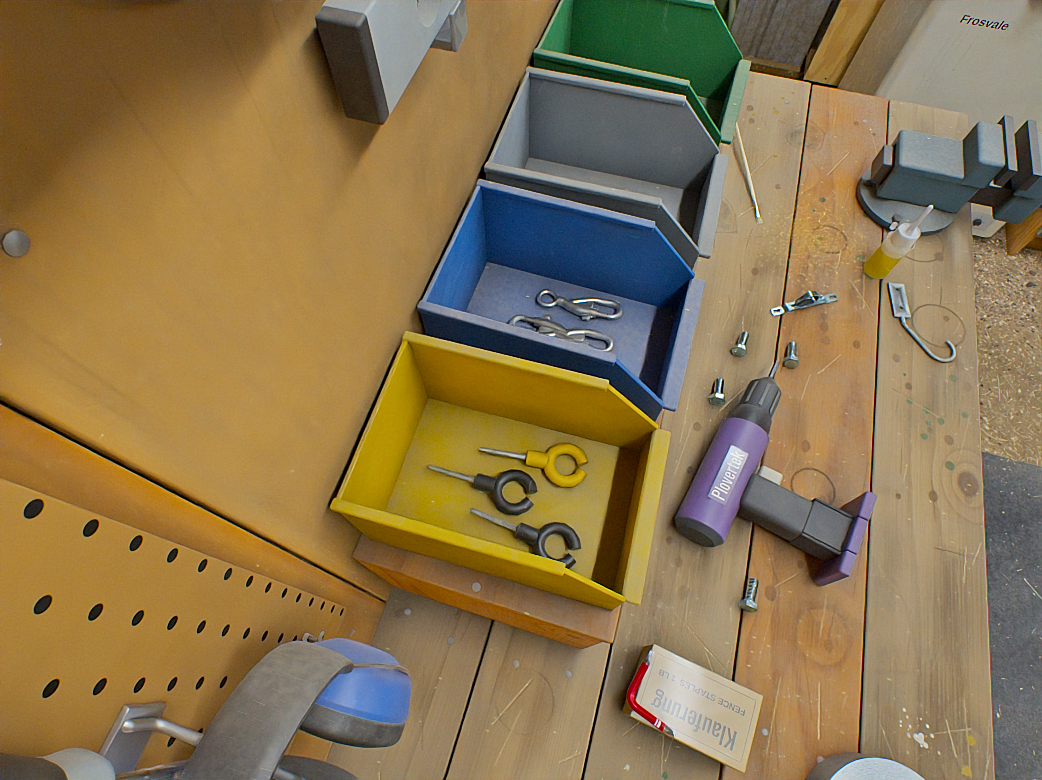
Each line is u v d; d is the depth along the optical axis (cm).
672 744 62.8
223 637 29.8
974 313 86.8
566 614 49.8
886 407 80.1
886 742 62.8
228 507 31.1
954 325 85.9
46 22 16.0
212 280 25.2
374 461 47.3
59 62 16.6
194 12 20.6
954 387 81.4
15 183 16.4
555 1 70.0
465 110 50.0
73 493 21.1
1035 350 187.3
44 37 16.1
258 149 25.8
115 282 20.4
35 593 18.0
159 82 20.0
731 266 90.7
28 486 19.3
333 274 35.3
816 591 69.6
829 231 93.6
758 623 68.1
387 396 46.5
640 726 63.6
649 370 59.6
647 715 58.4
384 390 45.8
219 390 27.7
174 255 22.7
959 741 62.8
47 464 19.7
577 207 53.9
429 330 52.6
